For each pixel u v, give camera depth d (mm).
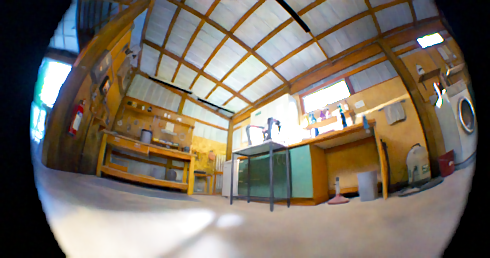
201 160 3784
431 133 736
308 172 1601
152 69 3068
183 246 394
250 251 432
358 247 302
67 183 286
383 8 939
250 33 2221
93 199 422
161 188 2815
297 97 2788
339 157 1855
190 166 2799
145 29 1839
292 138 2643
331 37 1964
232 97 3939
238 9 1787
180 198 1843
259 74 3111
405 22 854
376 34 1505
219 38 2347
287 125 2475
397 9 756
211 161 3991
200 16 1763
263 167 2209
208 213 1115
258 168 2289
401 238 193
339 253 312
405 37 1017
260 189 2127
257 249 452
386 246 211
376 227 402
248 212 1309
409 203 457
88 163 1108
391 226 328
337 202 1328
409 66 1085
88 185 618
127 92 2683
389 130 1318
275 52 2543
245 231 694
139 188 1894
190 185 2672
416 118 973
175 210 1006
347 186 1633
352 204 1135
